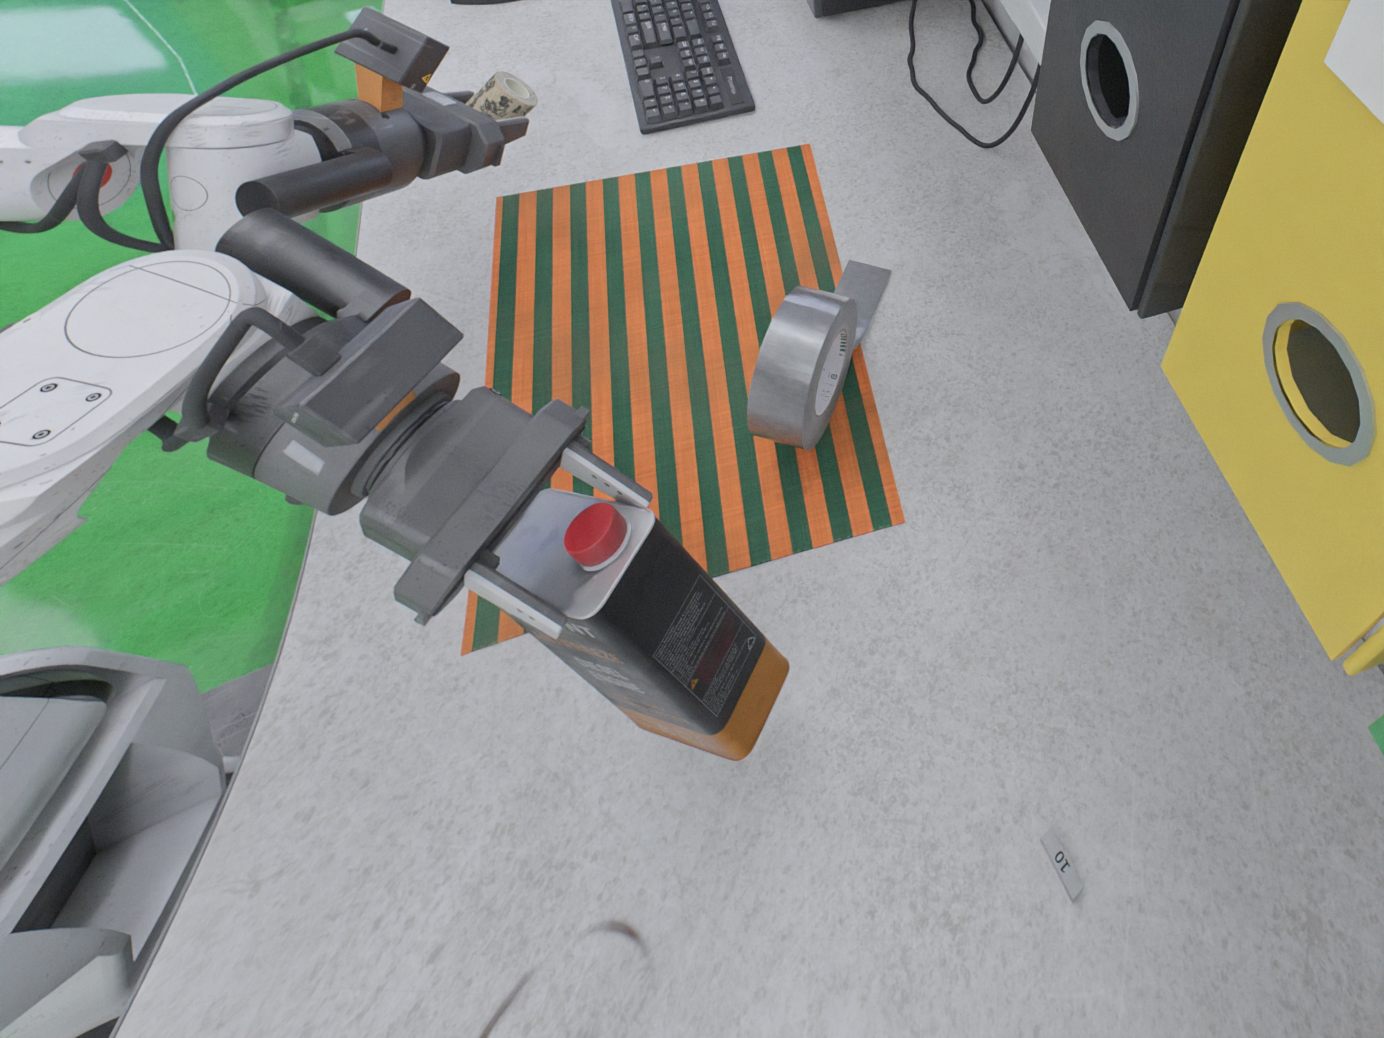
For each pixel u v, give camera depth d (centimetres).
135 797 99.5
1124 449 90.8
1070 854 68.9
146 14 241.5
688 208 108.1
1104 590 81.5
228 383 52.4
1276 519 20.4
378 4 250.4
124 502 160.4
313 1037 64.6
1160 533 85.3
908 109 122.6
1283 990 66.2
